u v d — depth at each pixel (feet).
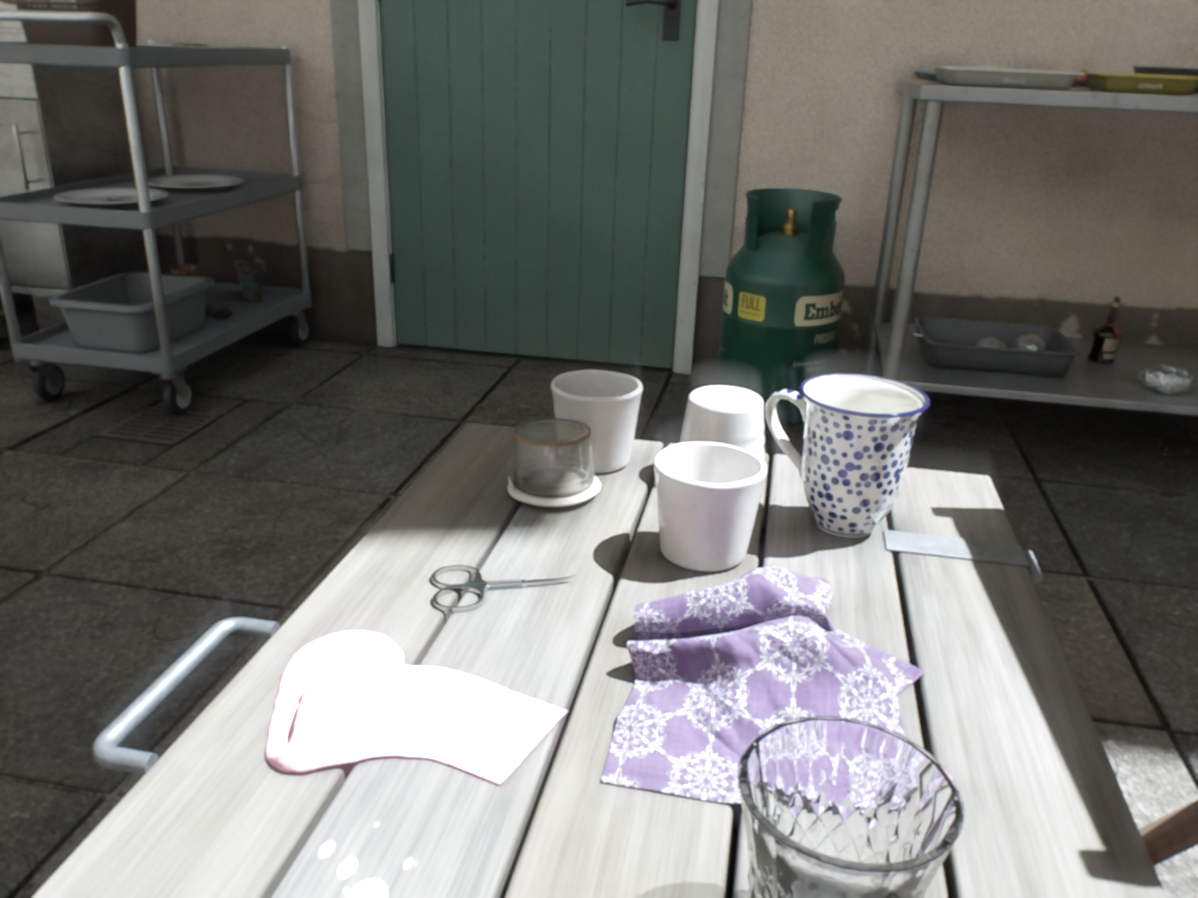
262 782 1.708
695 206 9.033
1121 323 8.763
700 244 9.162
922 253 8.857
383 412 8.421
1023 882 1.558
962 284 8.894
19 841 3.837
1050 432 8.510
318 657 2.047
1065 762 1.830
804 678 1.890
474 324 9.951
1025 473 7.645
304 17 9.091
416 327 10.086
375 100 9.222
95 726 4.490
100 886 1.486
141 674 4.867
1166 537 6.684
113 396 8.545
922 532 2.702
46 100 8.531
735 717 1.857
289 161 9.654
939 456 7.911
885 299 8.826
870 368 9.073
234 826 1.610
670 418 8.513
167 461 7.279
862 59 8.343
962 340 8.331
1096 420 8.835
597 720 1.900
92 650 5.038
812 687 1.875
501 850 1.584
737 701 1.870
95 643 5.096
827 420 2.495
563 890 1.513
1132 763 4.504
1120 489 7.460
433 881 1.520
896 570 2.573
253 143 9.653
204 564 5.896
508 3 8.714
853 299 9.131
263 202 9.871
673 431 8.227
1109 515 6.983
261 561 5.955
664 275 9.388
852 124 8.554
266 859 1.548
